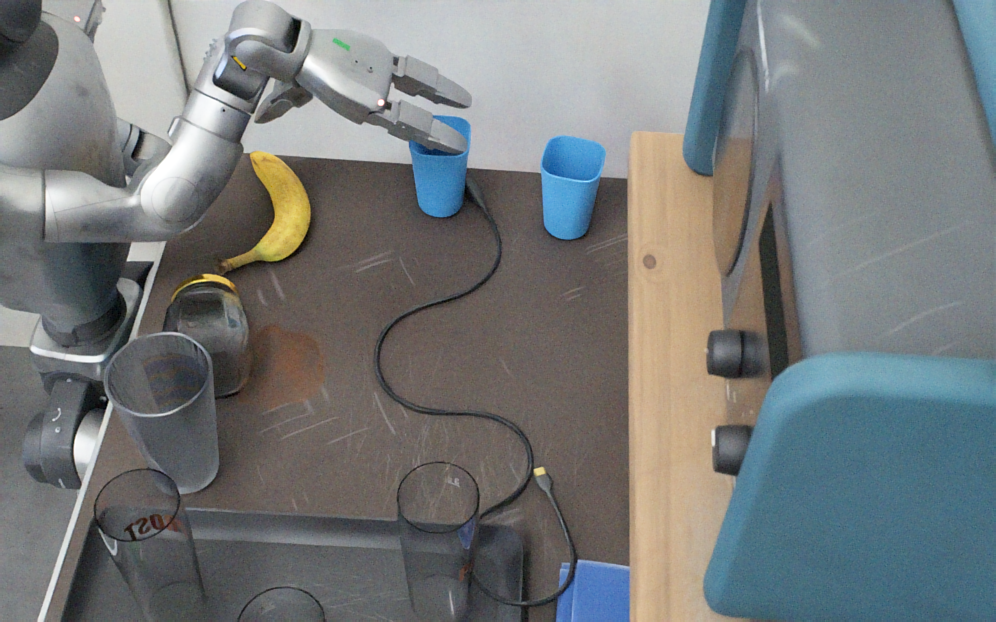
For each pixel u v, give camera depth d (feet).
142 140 4.888
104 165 4.052
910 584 1.496
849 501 1.358
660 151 2.171
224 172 3.750
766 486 1.344
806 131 1.485
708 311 1.940
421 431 3.803
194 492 3.634
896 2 1.653
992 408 1.212
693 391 1.839
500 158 6.248
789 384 1.238
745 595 1.541
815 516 1.386
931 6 1.650
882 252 1.358
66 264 4.047
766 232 1.534
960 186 1.430
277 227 4.191
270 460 3.715
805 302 1.333
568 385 3.938
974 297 1.321
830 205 1.402
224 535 3.528
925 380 1.208
